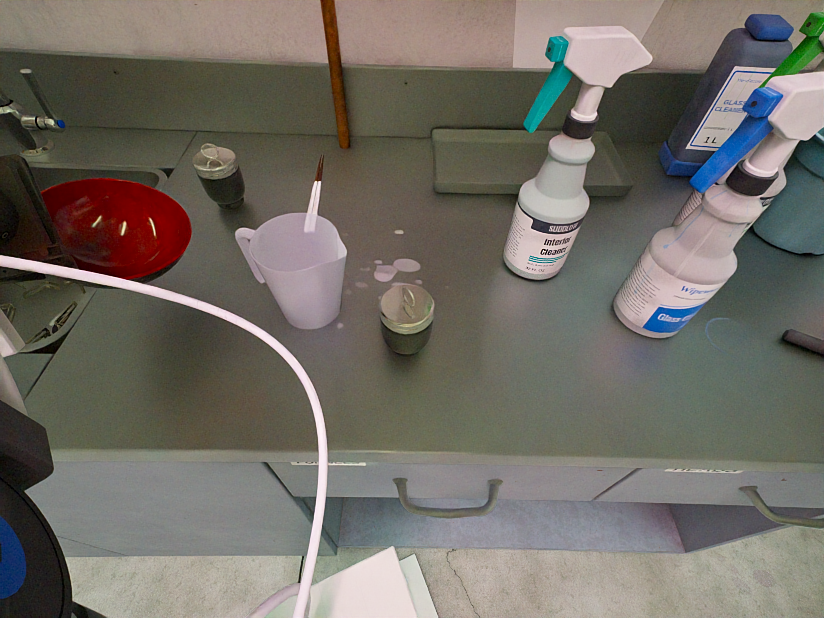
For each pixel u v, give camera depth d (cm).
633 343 53.8
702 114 68.9
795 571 117.3
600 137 82.6
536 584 113.3
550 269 58.4
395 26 70.3
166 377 49.3
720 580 115.3
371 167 77.3
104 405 47.0
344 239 64.9
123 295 56.9
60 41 73.0
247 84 76.3
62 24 71.0
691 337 54.6
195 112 80.5
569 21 69.6
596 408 48.0
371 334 53.8
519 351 52.6
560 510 114.7
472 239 65.6
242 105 79.3
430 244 64.7
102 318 54.5
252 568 114.2
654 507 115.8
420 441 45.1
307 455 45.0
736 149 35.8
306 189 72.7
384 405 47.6
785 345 54.2
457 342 53.3
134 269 51.6
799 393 49.9
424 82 75.7
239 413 46.7
